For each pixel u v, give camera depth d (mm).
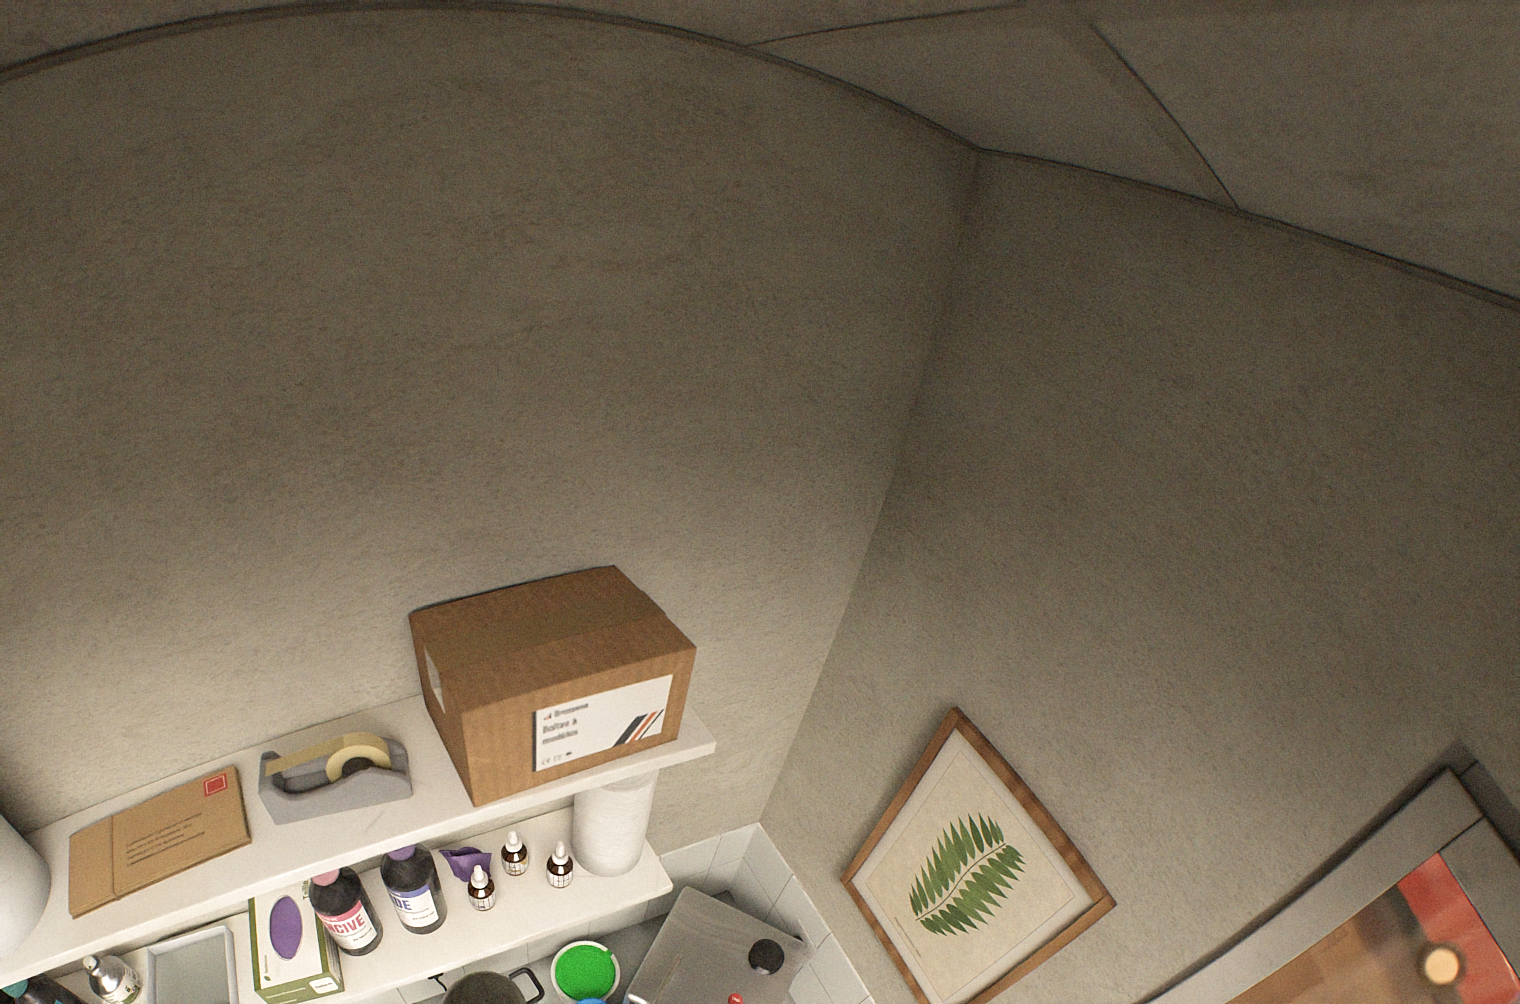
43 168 146
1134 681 473
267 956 788
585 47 198
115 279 246
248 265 289
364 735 583
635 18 172
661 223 356
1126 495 393
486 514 563
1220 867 423
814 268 414
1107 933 591
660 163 303
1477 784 169
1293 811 324
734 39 187
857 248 395
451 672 542
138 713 569
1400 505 138
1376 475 146
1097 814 571
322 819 613
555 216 333
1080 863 595
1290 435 199
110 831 586
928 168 305
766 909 1414
